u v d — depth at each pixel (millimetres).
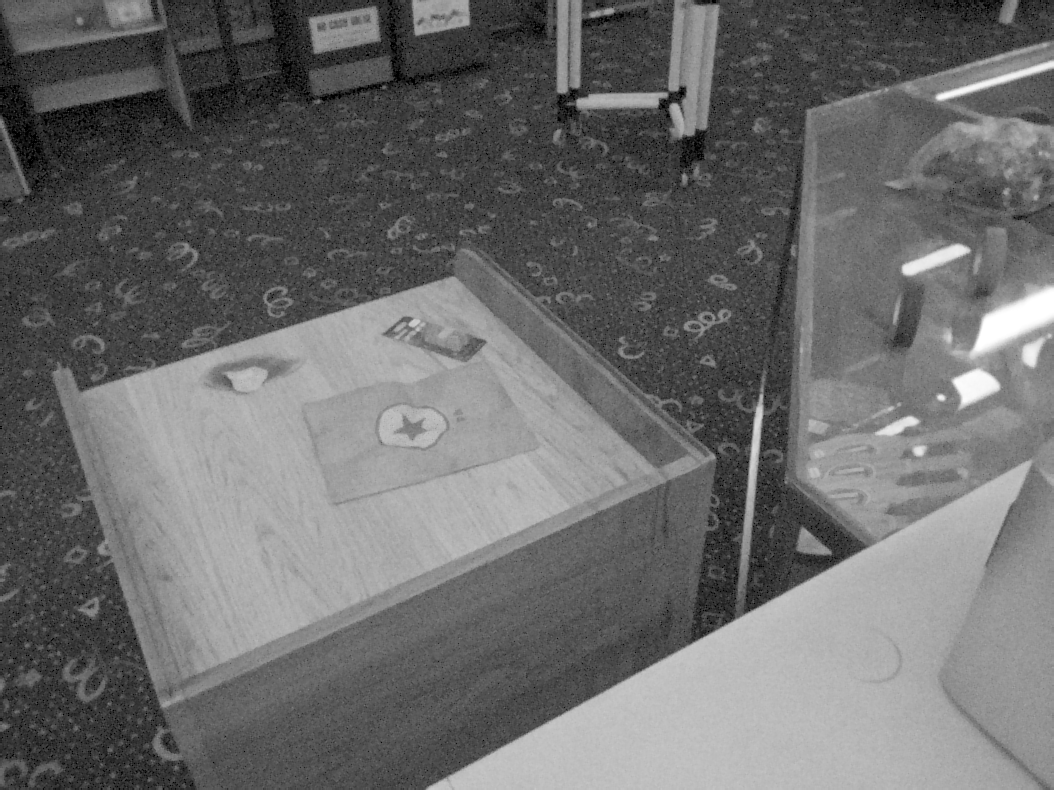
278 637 865
